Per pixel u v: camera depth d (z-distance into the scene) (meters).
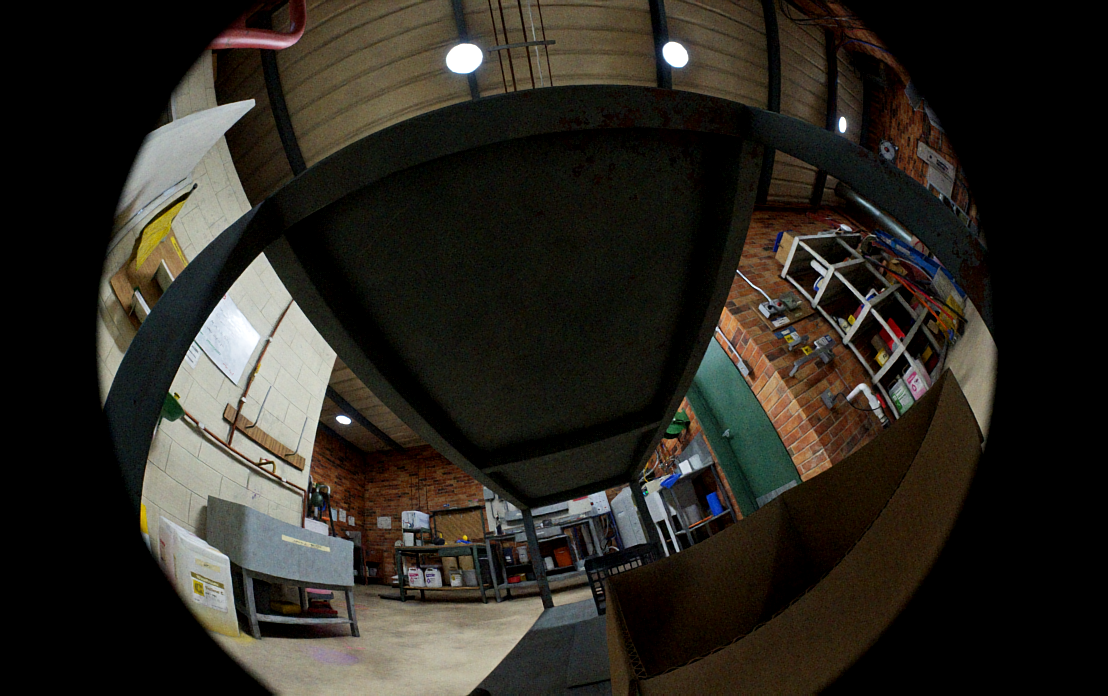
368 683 0.229
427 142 0.209
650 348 0.614
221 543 0.348
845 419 1.039
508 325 0.473
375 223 0.294
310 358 1.905
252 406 1.122
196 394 0.650
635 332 0.561
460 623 1.262
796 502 0.251
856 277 1.578
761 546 0.247
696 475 2.582
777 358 1.458
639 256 0.426
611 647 0.117
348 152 0.188
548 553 4.384
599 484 1.470
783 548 0.230
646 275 0.458
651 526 1.249
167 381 0.057
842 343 1.398
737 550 0.258
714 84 1.950
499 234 0.354
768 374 1.480
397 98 1.693
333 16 0.682
